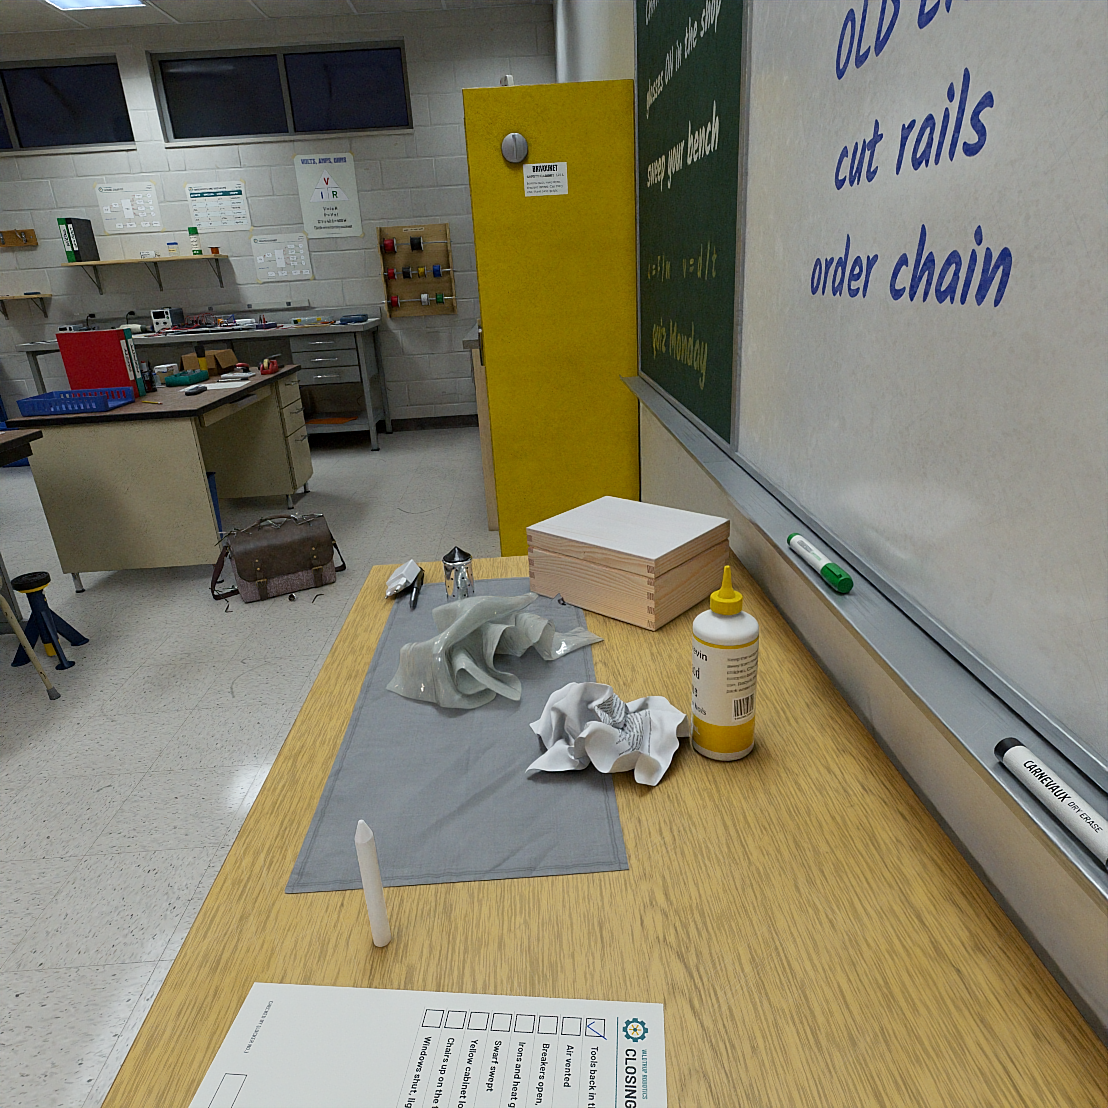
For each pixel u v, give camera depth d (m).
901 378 0.653
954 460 0.579
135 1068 0.466
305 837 0.651
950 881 0.568
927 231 0.596
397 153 5.502
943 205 0.571
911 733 0.706
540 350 2.247
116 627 2.874
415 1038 0.474
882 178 0.663
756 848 0.610
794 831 0.626
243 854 0.637
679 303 1.563
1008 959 0.503
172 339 5.187
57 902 1.584
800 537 0.817
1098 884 0.369
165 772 1.990
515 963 0.522
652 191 1.788
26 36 5.165
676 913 0.554
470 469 4.877
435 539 3.624
